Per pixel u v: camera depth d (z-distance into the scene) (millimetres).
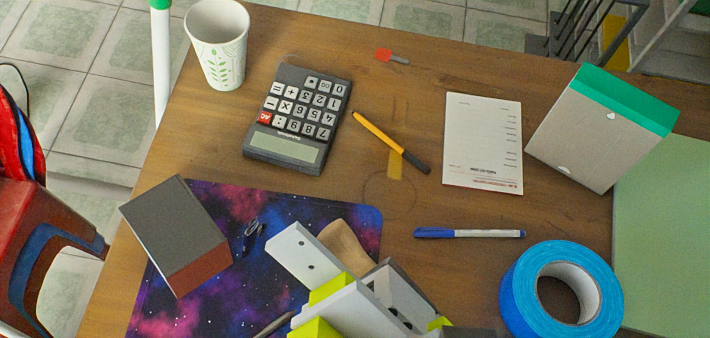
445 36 2067
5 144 1126
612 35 1788
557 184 768
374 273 307
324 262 278
